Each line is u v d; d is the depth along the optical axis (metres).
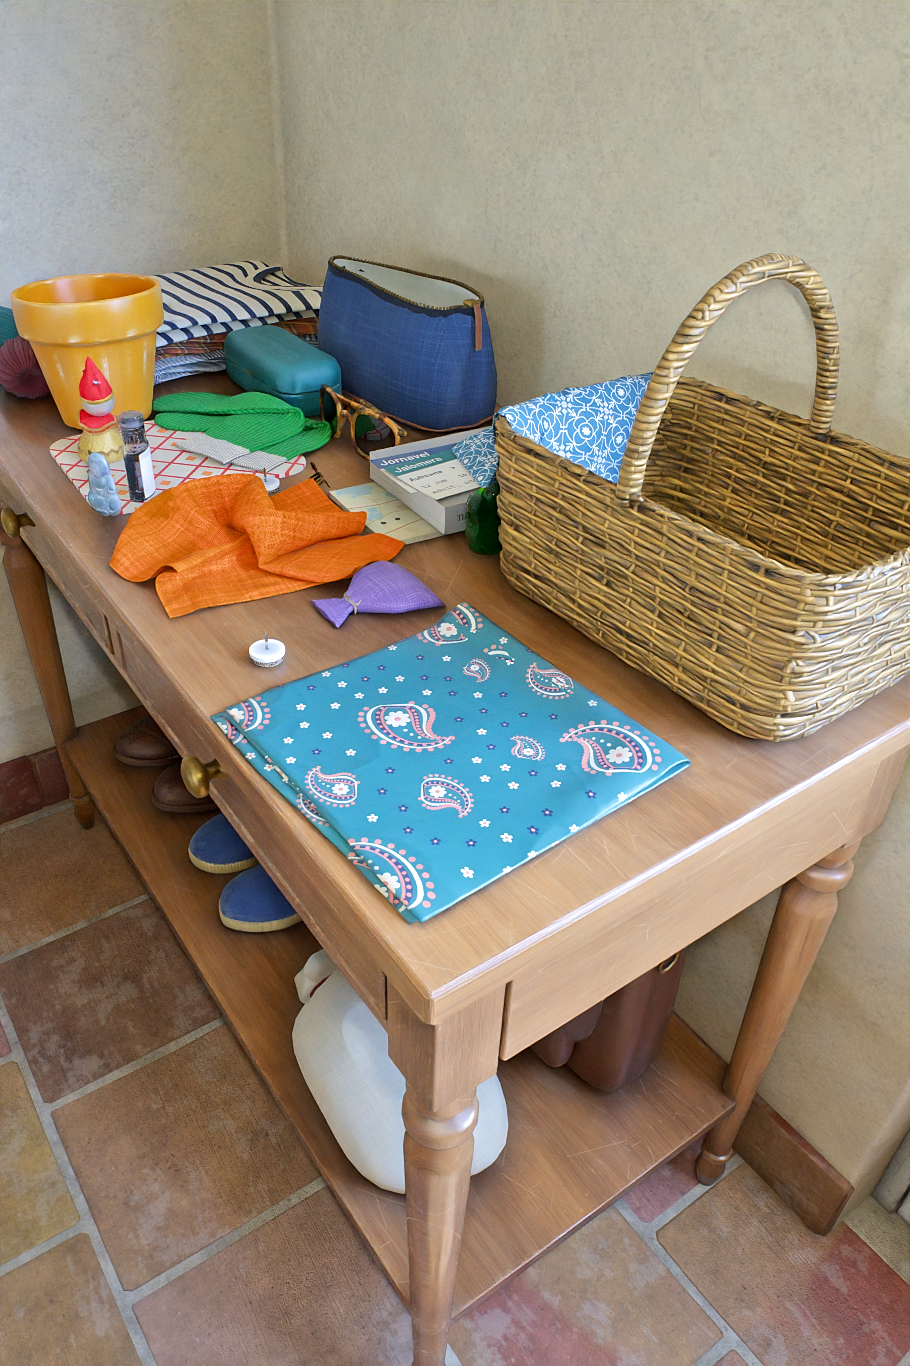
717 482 0.797
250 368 1.046
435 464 0.867
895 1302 1.050
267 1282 1.055
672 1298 1.052
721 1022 1.151
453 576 0.778
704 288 0.838
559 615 0.717
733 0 0.725
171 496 0.806
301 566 0.761
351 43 1.129
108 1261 1.066
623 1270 1.075
